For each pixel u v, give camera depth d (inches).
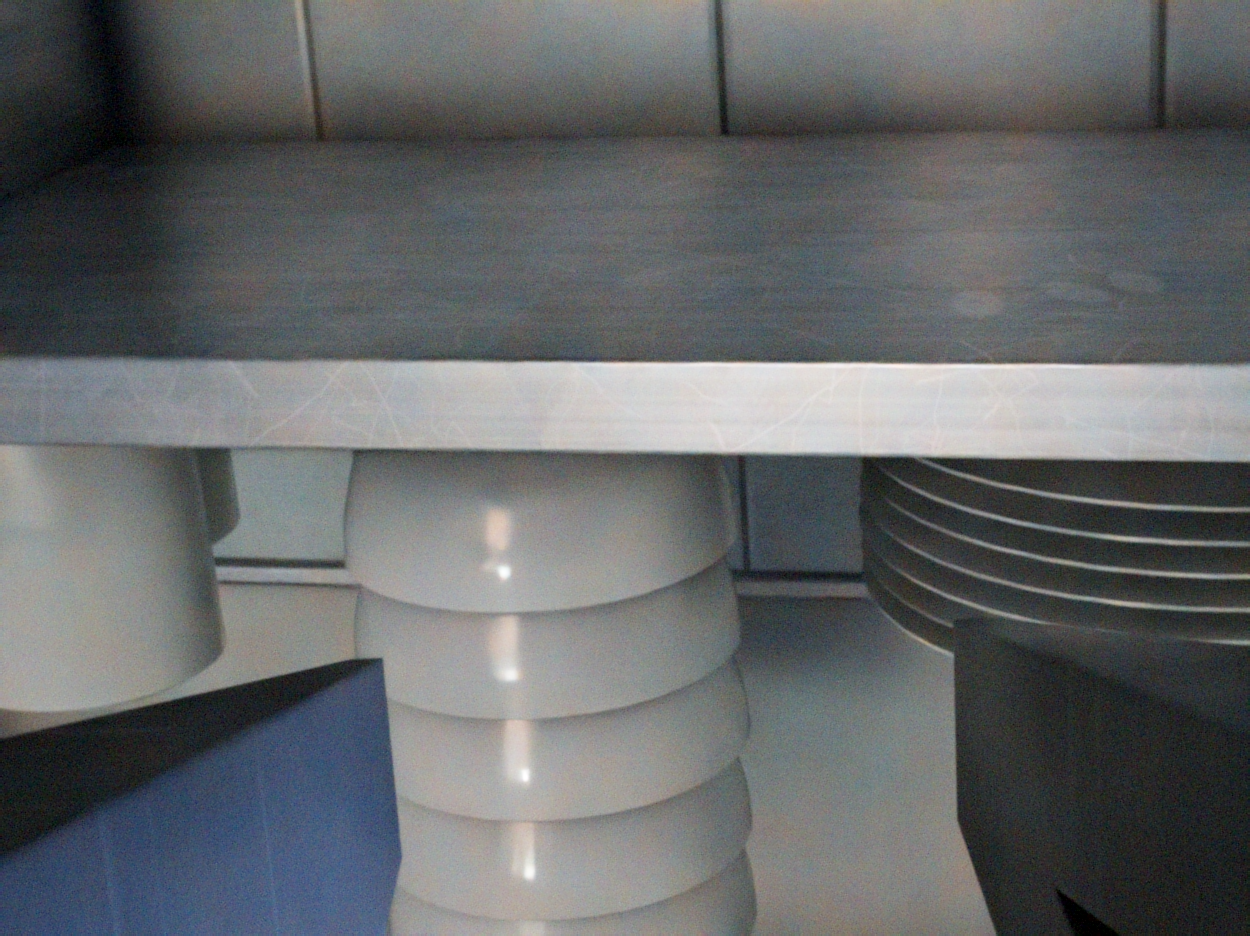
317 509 36.80
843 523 35.10
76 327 25.33
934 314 23.91
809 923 38.06
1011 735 4.06
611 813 27.00
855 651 36.16
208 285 26.74
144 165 33.55
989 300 24.29
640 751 26.97
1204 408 22.07
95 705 27.58
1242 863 2.93
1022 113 32.39
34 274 27.72
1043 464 24.71
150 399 24.28
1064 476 24.45
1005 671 4.07
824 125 33.01
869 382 22.64
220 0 34.13
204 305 25.91
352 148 33.86
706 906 28.34
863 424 22.81
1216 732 2.99
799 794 37.25
